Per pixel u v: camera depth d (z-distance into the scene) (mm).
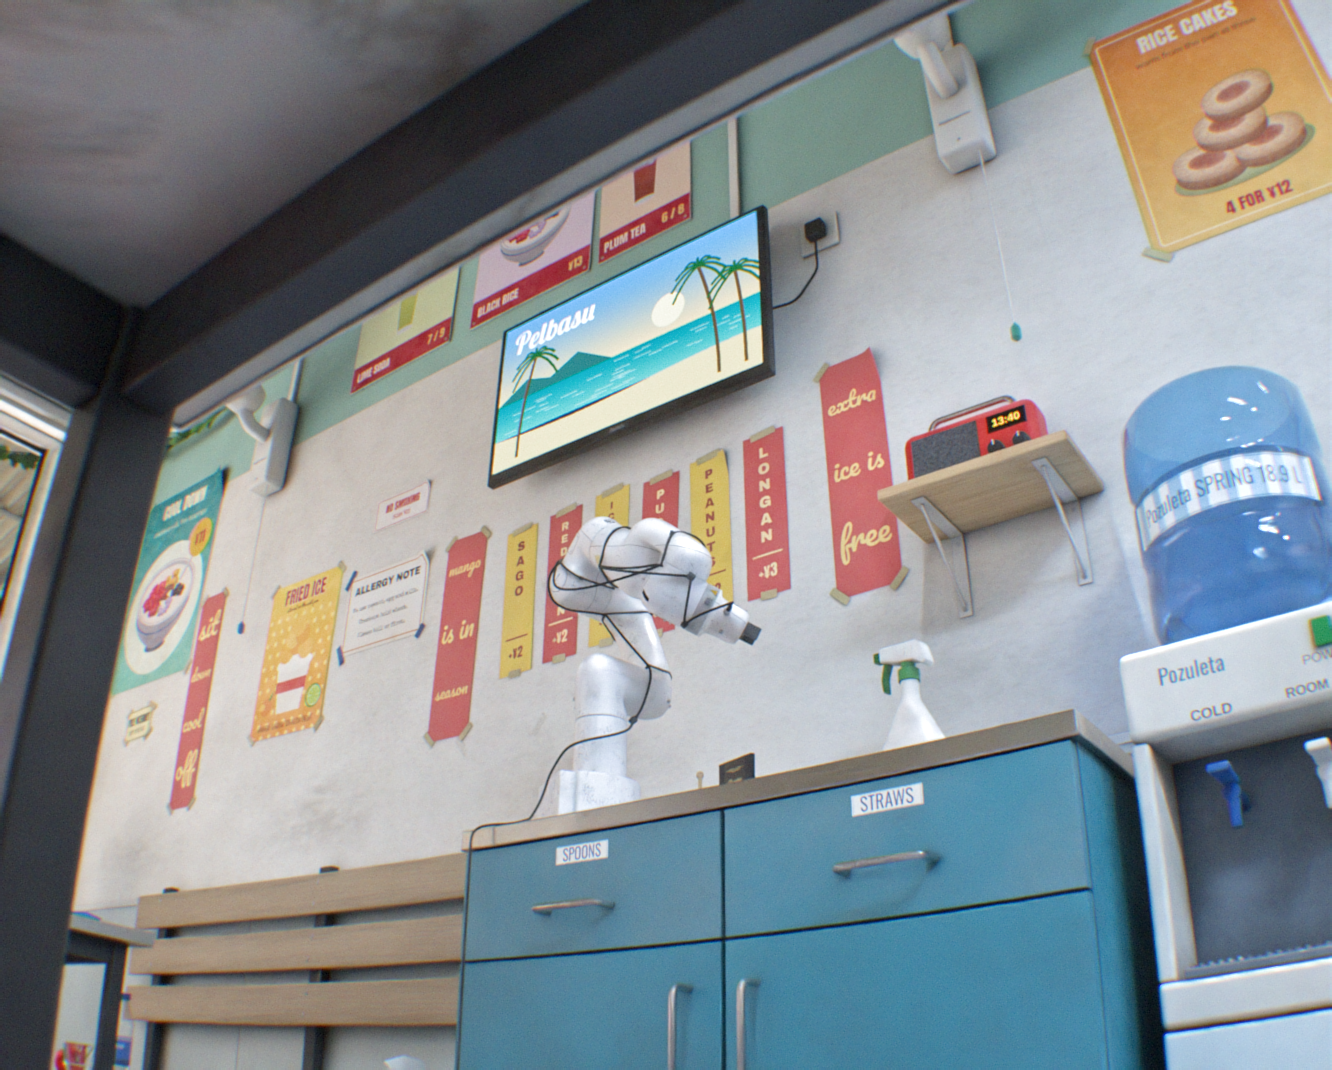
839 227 2334
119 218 371
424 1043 2142
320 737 2712
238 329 361
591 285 2755
